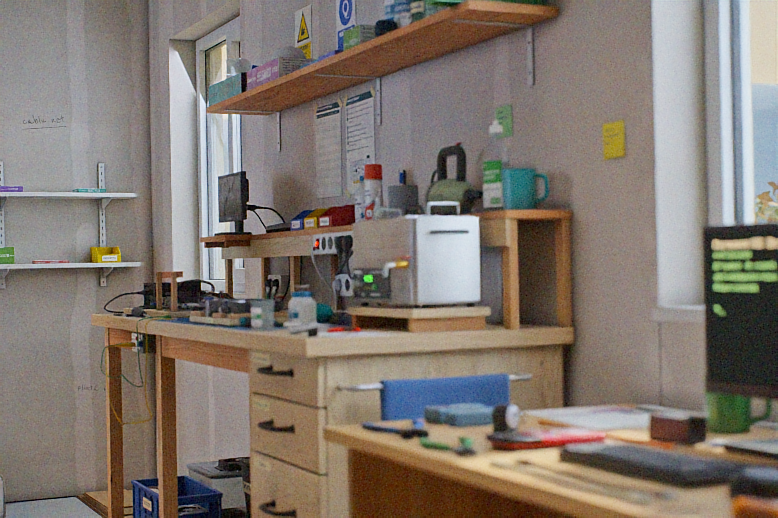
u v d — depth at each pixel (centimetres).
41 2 584.6
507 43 305.0
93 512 548.4
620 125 263.9
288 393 271.2
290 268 394.0
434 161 340.4
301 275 427.6
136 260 602.1
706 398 214.2
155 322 356.8
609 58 267.4
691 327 244.4
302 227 383.6
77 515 542.3
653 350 255.2
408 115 354.2
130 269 600.8
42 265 563.7
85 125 592.5
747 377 198.4
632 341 261.5
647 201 256.3
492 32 303.0
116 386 431.2
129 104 601.7
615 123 265.5
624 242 263.5
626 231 262.8
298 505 266.8
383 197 369.8
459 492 240.3
